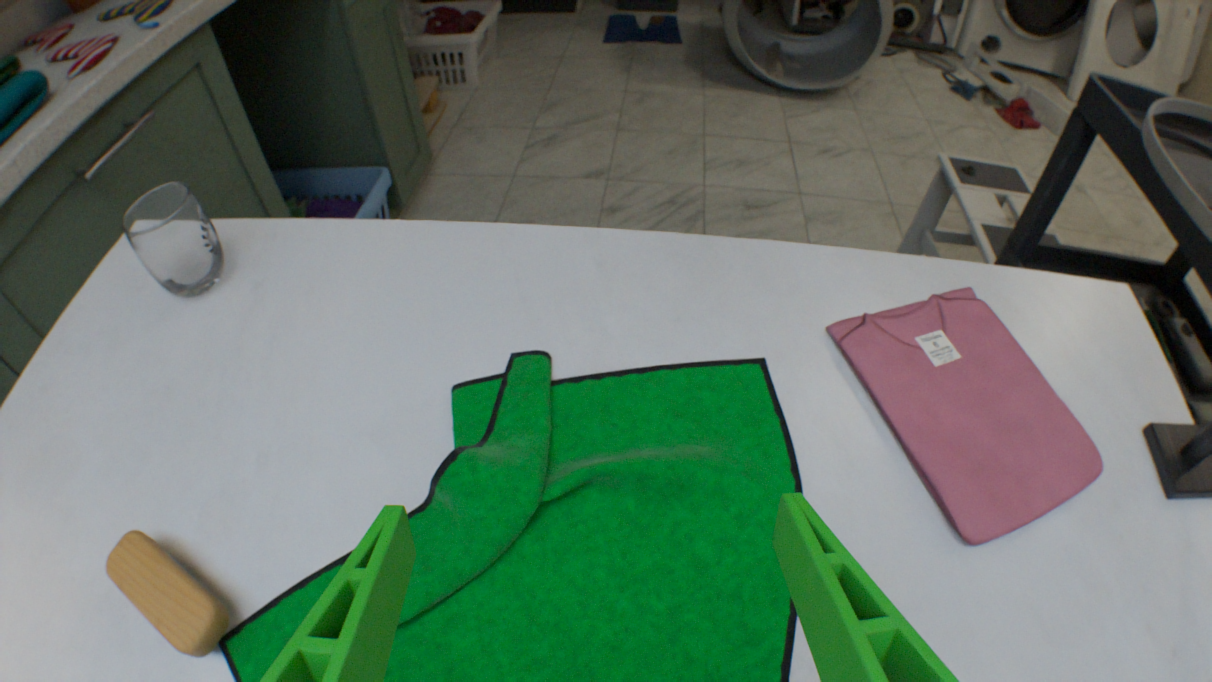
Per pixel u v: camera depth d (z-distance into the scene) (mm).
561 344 413
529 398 370
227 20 1194
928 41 2514
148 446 363
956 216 1736
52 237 571
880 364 381
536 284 451
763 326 419
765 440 359
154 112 715
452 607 299
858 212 1743
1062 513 315
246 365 409
